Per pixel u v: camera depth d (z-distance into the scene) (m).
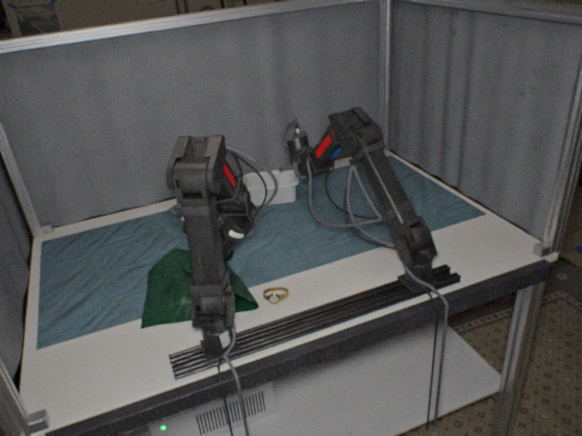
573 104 1.094
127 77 1.504
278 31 1.615
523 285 1.230
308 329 1.079
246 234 1.202
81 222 1.629
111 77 1.483
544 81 1.196
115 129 1.555
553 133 1.204
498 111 1.358
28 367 1.071
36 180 1.535
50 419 0.946
